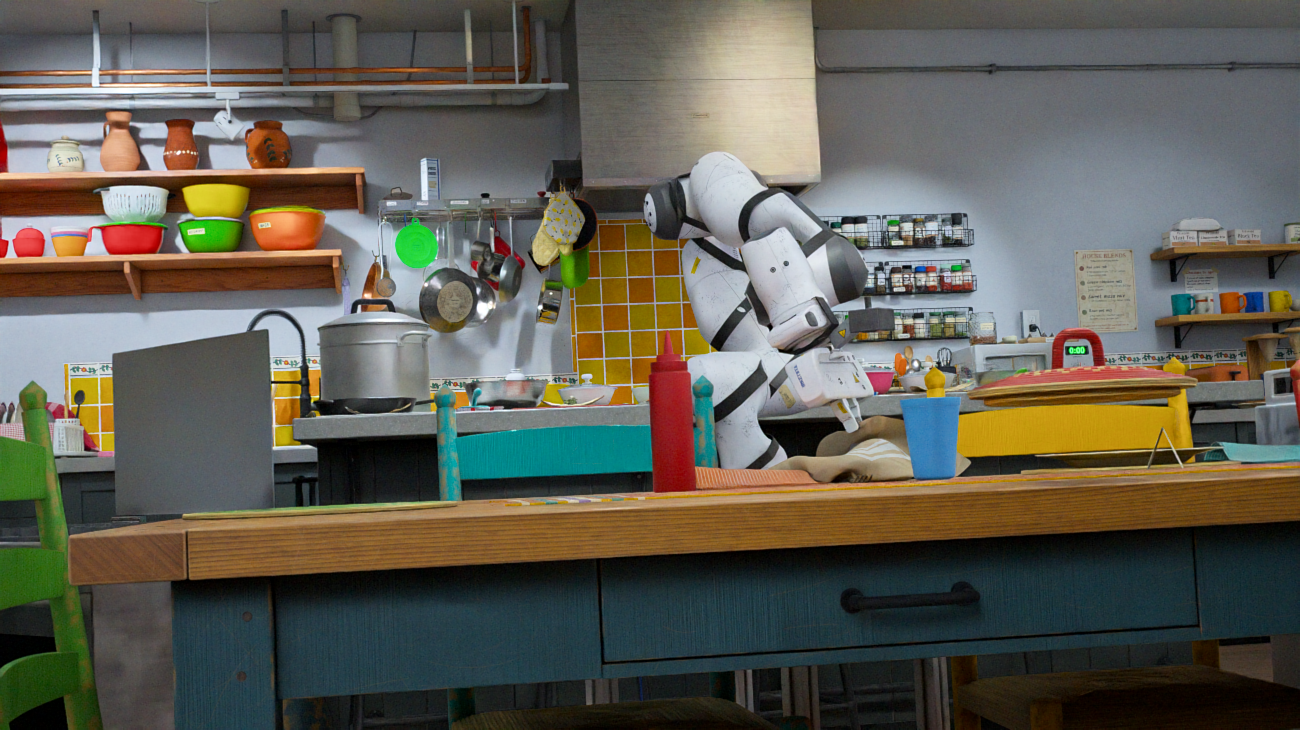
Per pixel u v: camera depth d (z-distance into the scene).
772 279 2.315
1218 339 7.011
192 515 1.679
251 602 1.309
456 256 6.559
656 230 2.739
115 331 6.348
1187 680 2.251
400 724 3.843
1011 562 1.420
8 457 1.804
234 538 1.268
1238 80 7.104
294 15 6.283
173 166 6.224
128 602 3.344
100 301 6.347
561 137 6.653
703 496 1.674
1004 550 1.420
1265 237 7.074
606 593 1.367
